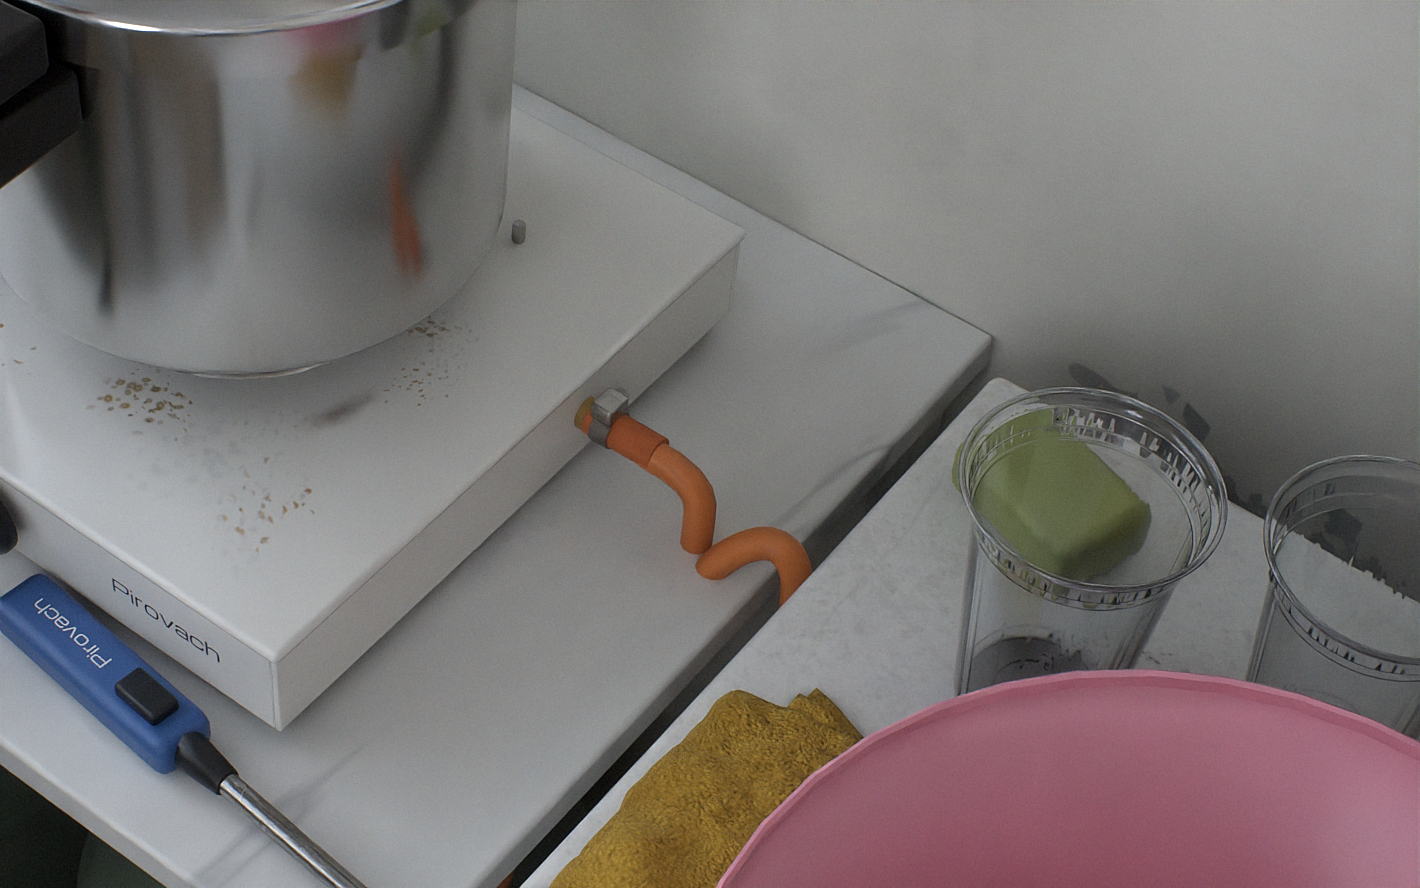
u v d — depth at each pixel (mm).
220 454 991
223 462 988
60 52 846
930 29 1080
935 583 994
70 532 971
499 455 1005
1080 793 830
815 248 1196
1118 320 1115
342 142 897
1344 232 1011
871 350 1152
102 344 965
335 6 843
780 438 1109
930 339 1160
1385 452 1066
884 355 1150
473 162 965
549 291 1070
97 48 840
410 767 972
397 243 951
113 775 956
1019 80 1067
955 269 1157
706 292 1109
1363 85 964
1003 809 825
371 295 961
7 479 974
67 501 967
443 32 895
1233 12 981
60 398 1004
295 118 879
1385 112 965
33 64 834
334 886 918
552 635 1023
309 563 957
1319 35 963
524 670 1009
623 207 1111
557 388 1032
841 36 1114
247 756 969
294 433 1002
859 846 794
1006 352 1168
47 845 1623
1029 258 1125
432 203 953
